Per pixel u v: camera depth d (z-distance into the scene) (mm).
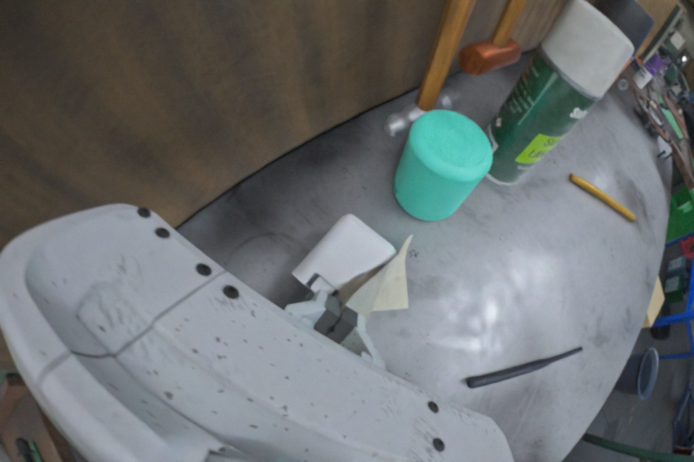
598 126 299
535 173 255
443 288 214
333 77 182
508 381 188
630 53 69
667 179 288
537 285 215
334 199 236
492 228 232
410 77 237
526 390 184
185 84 112
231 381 53
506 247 226
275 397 56
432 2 154
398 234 228
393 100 278
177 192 175
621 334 195
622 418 784
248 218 229
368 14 142
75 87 62
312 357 76
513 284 215
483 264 221
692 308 558
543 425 171
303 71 160
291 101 179
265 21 110
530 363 187
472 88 293
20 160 54
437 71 170
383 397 77
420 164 168
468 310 208
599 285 215
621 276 218
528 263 222
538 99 146
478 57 179
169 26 78
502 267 220
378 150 254
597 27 71
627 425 756
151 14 66
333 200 236
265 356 65
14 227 68
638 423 738
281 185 240
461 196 184
